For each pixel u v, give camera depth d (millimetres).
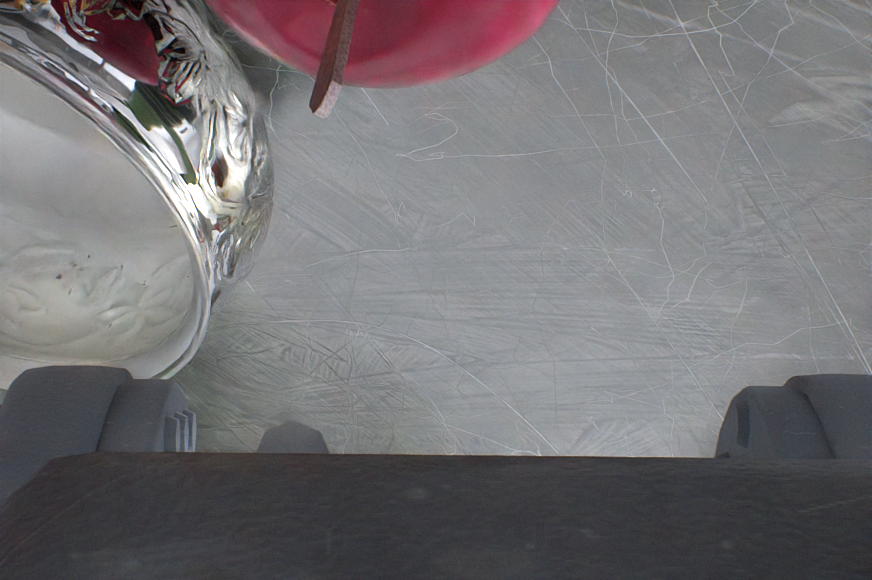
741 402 124
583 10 366
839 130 370
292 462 56
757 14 353
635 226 410
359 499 54
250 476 55
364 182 426
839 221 389
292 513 53
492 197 417
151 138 354
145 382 124
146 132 354
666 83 374
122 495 54
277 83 409
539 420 478
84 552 51
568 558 51
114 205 443
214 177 366
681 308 427
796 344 424
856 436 115
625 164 396
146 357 405
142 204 440
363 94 404
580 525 53
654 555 52
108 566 51
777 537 52
